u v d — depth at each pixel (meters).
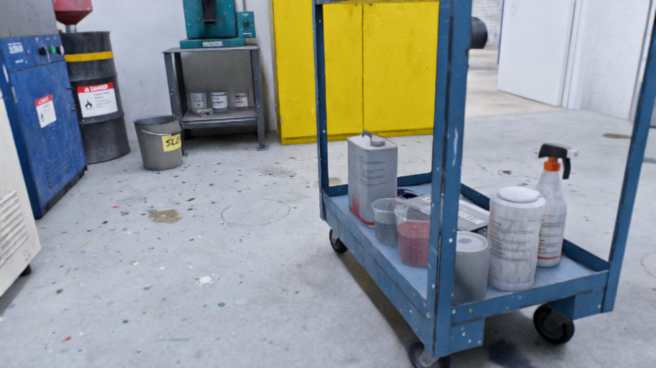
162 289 1.463
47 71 2.186
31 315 1.352
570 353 1.137
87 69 2.657
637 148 0.941
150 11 3.093
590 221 1.839
